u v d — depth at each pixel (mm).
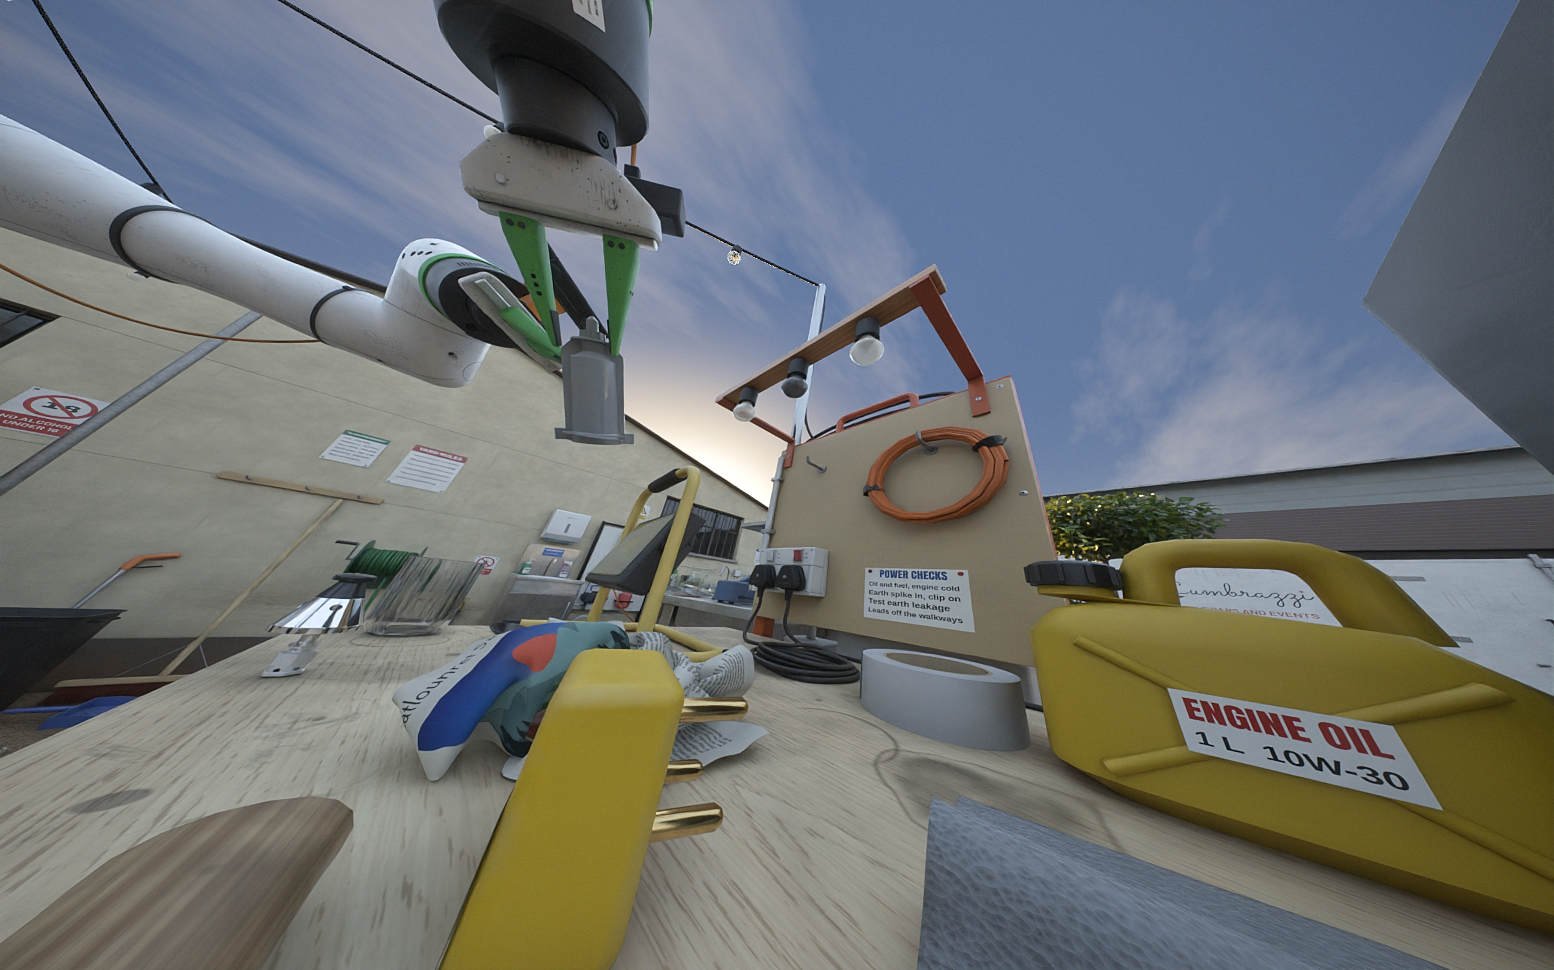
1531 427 164
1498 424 179
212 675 184
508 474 2690
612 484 3274
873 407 712
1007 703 208
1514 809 105
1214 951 58
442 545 2327
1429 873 107
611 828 70
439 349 418
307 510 1956
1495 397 174
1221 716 140
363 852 86
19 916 65
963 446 501
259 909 54
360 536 2075
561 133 180
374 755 128
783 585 534
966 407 528
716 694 190
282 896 57
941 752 184
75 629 1263
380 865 83
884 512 516
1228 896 101
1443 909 106
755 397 620
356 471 2123
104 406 1603
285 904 57
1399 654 130
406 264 360
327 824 73
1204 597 2880
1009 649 356
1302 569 170
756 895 86
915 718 211
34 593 1413
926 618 427
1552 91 121
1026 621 357
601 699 78
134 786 100
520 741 132
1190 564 193
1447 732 116
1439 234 171
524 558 2585
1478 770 111
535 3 144
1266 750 131
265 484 1863
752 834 107
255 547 1808
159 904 51
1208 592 2877
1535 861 99
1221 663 149
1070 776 172
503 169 193
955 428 491
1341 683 131
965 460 488
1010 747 197
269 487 1881
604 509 3166
